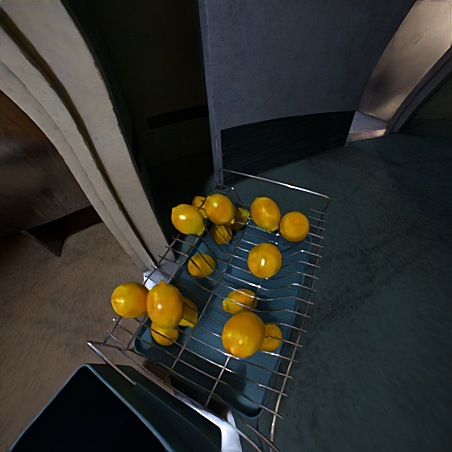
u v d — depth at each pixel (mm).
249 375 309
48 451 160
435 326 351
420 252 481
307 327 382
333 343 348
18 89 165
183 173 760
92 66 172
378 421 267
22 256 533
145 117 544
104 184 272
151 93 497
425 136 1134
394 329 348
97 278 481
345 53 533
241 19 341
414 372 303
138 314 253
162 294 251
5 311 413
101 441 179
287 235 337
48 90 164
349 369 308
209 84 433
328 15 428
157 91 501
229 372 316
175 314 249
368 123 1350
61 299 430
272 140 661
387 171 811
